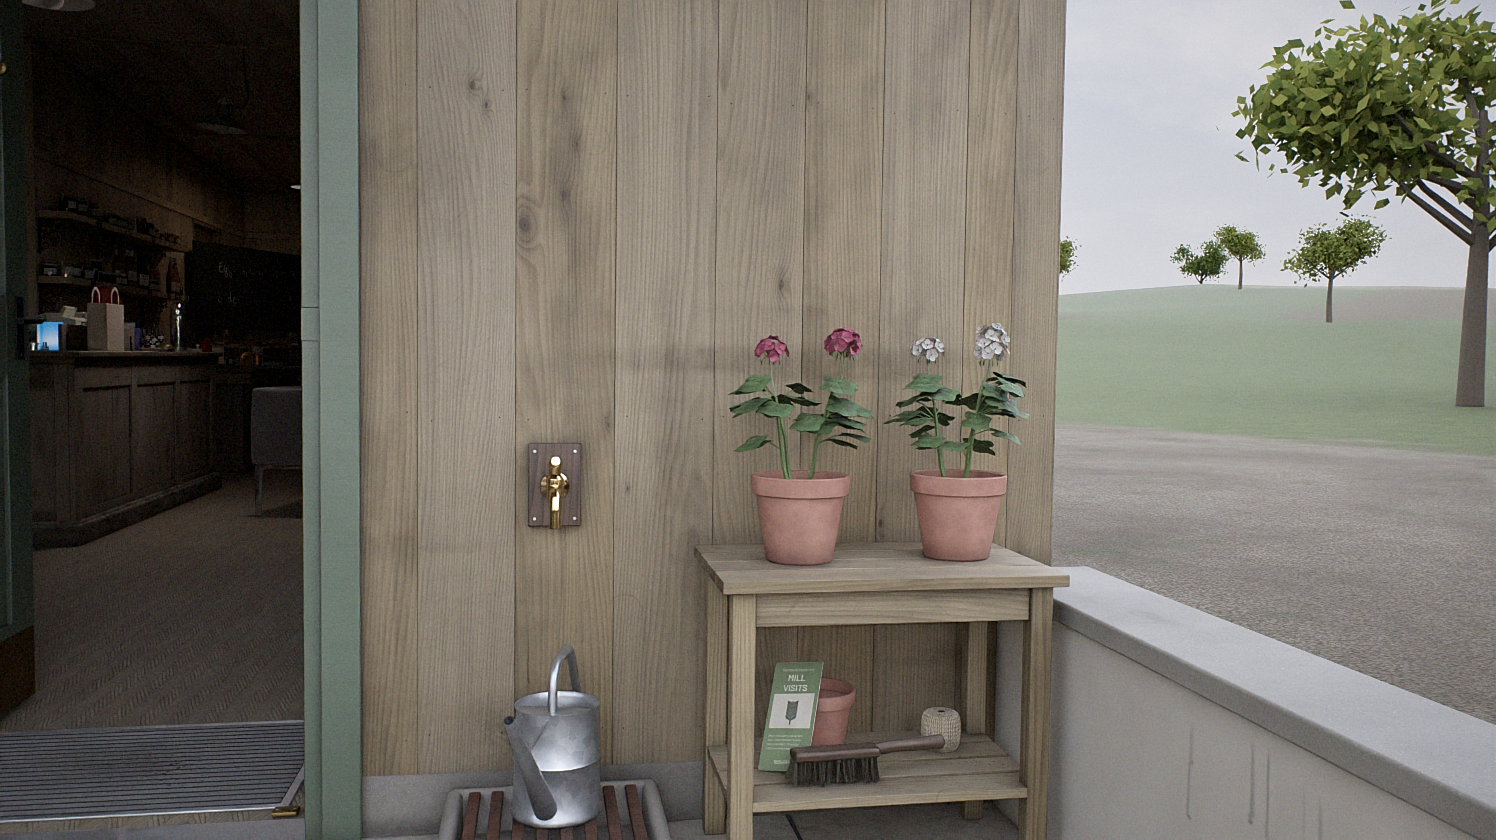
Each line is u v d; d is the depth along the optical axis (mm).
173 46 8164
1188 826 1704
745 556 2164
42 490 5487
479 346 2218
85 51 8285
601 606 2285
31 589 3063
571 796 2048
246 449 9049
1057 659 2140
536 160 2218
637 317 2267
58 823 2280
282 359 13243
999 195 2381
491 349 2222
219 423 8918
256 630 3880
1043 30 2379
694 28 2256
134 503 6260
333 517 2172
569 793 2046
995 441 2408
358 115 2145
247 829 2252
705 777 2259
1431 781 1214
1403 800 1255
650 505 2291
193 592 4476
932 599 2012
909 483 2381
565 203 2232
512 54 2200
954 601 2019
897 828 2314
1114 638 1886
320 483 2165
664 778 2327
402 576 2216
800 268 2318
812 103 2304
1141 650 1801
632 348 2269
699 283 2284
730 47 2270
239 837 2214
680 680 2320
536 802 1979
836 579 1951
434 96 2179
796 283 2318
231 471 8917
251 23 7668
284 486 8044
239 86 9166
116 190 9563
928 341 2257
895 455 2373
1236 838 1586
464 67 2186
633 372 2271
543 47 2209
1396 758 1275
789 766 2064
